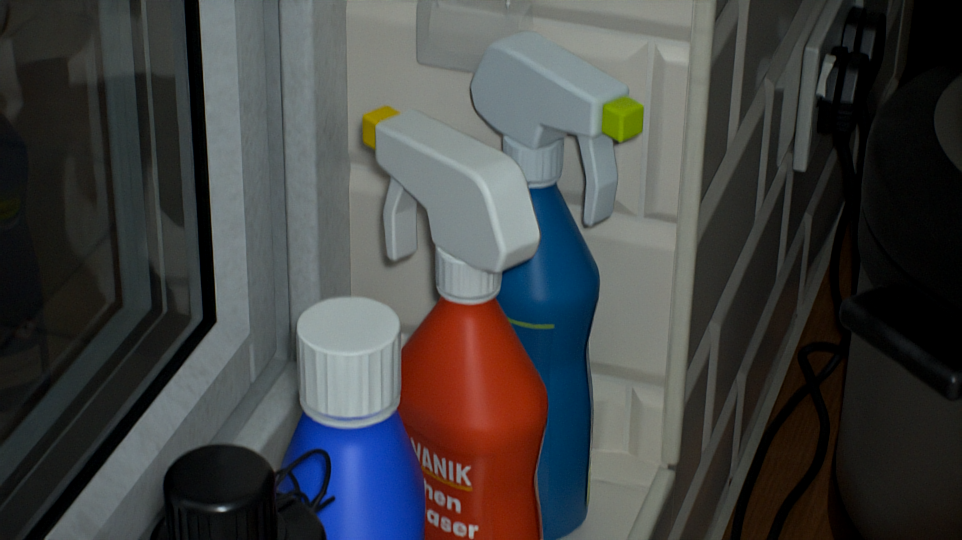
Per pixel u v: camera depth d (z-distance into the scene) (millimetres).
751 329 1355
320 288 1148
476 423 951
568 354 1073
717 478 1335
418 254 1167
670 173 1093
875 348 1177
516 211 911
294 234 1131
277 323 1178
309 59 1076
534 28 1080
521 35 1021
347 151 1149
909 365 1155
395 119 948
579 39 1074
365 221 1167
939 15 1415
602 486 1169
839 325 1563
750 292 1323
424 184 933
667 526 1193
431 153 922
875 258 1214
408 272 1175
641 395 1169
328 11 1084
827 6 1390
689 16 1046
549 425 1084
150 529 1067
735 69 1147
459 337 950
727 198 1181
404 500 877
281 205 1137
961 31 1407
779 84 1281
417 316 1188
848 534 1308
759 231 1319
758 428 1454
